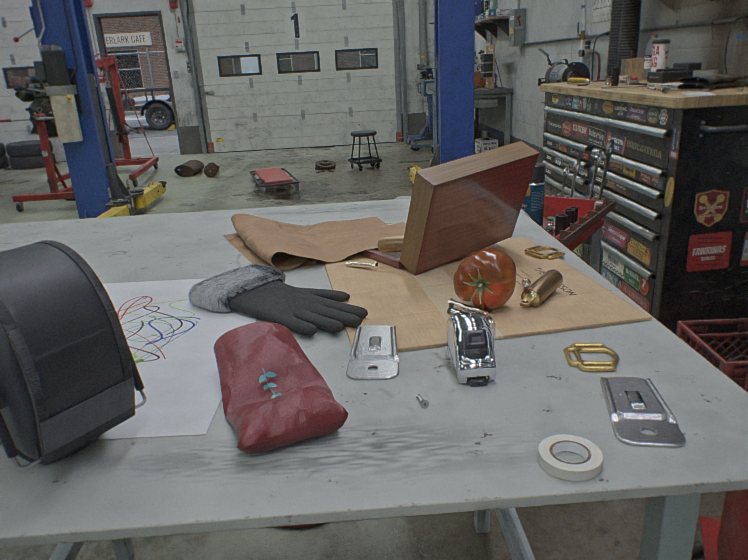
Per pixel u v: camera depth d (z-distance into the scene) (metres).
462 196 0.825
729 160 2.061
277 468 0.476
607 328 0.685
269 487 0.455
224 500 0.444
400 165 7.563
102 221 1.326
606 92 2.492
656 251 2.230
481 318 0.593
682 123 2.011
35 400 0.429
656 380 0.573
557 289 0.794
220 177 7.409
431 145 8.461
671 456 0.465
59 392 0.444
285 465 0.479
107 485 0.467
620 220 2.460
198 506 0.439
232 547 1.651
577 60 4.456
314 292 0.801
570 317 0.708
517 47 5.919
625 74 3.251
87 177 5.198
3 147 9.156
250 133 9.563
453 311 0.725
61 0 4.733
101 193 5.249
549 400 0.549
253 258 1.004
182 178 7.485
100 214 5.310
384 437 0.508
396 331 0.697
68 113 4.831
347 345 0.678
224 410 0.553
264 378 0.575
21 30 8.900
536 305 0.739
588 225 1.695
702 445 0.476
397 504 0.431
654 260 2.249
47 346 0.434
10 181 7.970
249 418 0.491
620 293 0.781
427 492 0.441
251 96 9.378
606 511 1.707
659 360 0.609
